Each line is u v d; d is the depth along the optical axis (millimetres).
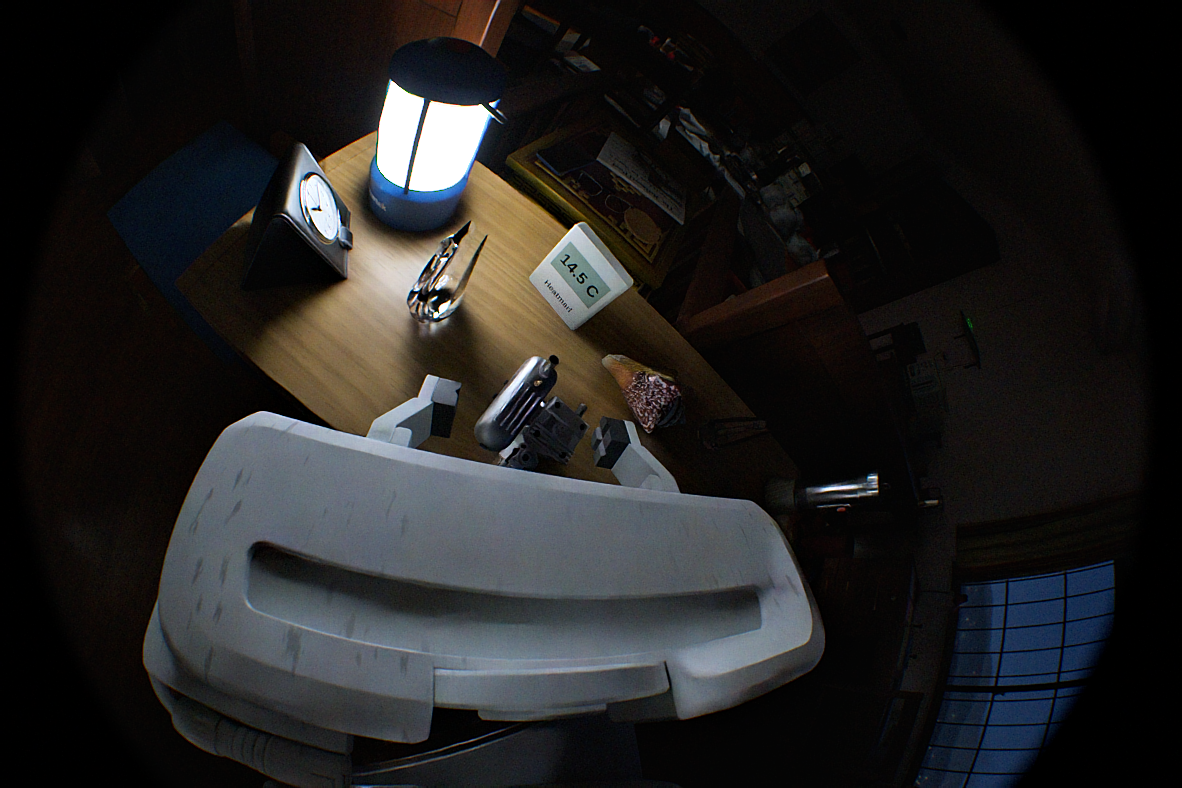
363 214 247
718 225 719
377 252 251
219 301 166
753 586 95
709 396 447
